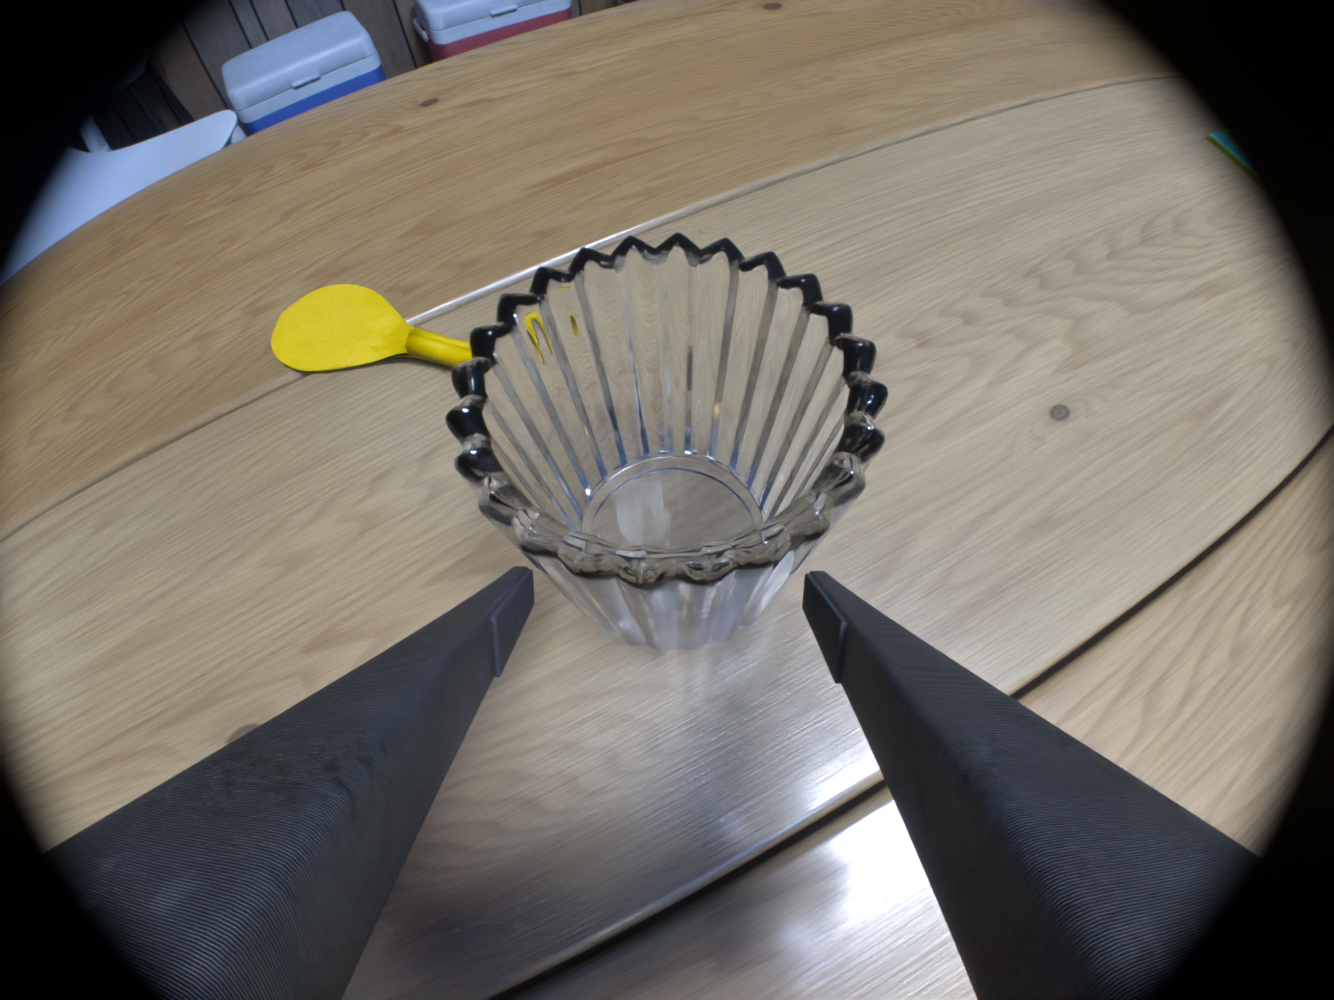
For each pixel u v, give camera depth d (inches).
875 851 6.07
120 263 11.03
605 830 6.31
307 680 7.16
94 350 9.95
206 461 8.66
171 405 9.20
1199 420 8.10
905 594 7.25
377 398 8.96
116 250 11.26
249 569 7.84
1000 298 9.22
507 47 13.51
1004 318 9.04
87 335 10.16
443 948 5.85
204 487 8.46
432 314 9.74
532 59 13.14
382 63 61.82
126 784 6.65
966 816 2.45
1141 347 8.71
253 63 49.36
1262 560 7.12
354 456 8.53
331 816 2.27
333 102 12.98
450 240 10.41
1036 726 2.84
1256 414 8.10
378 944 5.88
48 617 7.68
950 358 8.74
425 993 5.66
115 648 7.43
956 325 9.01
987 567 7.34
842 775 6.42
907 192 10.41
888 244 9.83
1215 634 6.77
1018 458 7.97
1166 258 9.56
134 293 10.54
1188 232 9.87
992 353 8.75
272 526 8.11
